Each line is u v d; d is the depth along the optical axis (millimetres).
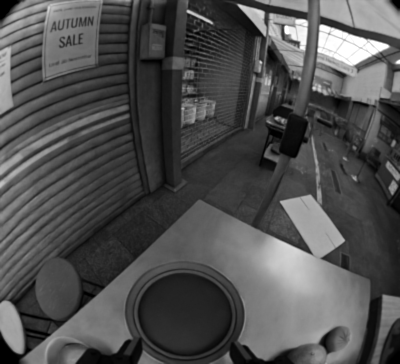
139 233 1331
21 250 500
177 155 1656
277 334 145
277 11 663
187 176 2082
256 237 311
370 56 2054
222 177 2122
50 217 777
